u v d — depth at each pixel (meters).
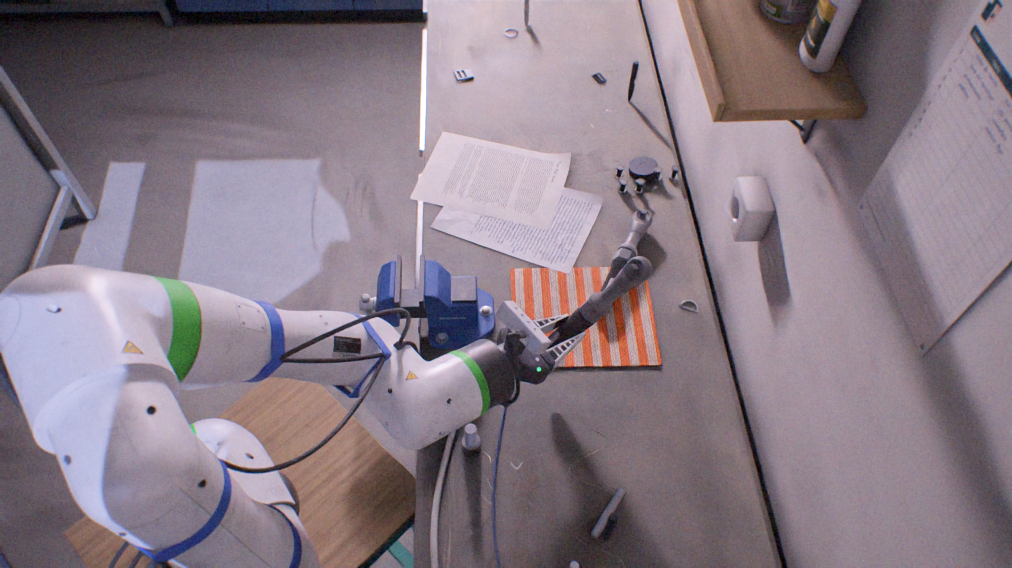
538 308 1.374
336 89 3.097
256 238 2.629
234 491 0.750
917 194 0.777
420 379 1.017
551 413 1.255
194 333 0.794
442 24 1.879
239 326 0.848
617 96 1.727
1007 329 0.656
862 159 0.888
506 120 1.676
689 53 1.574
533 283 1.407
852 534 0.940
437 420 1.005
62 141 2.898
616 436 1.232
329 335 0.890
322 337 0.890
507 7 1.924
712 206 1.449
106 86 3.088
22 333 0.678
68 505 2.071
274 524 0.869
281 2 3.220
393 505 1.250
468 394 1.035
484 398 1.055
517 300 1.384
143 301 0.753
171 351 0.774
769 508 1.208
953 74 0.716
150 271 2.540
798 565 1.105
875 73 0.855
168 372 0.706
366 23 3.360
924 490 0.785
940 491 0.758
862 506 0.913
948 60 0.722
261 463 1.055
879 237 0.852
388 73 3.160
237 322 0.847
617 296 1.170
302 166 2.837
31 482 2.108
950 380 0.736
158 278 0.805
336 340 0.990
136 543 0.679
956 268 0.718
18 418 2.221
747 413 1.293
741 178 1.180
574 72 1.776
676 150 1.695
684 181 1.637
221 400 2.260
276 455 1.299
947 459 0.745
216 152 2.874
